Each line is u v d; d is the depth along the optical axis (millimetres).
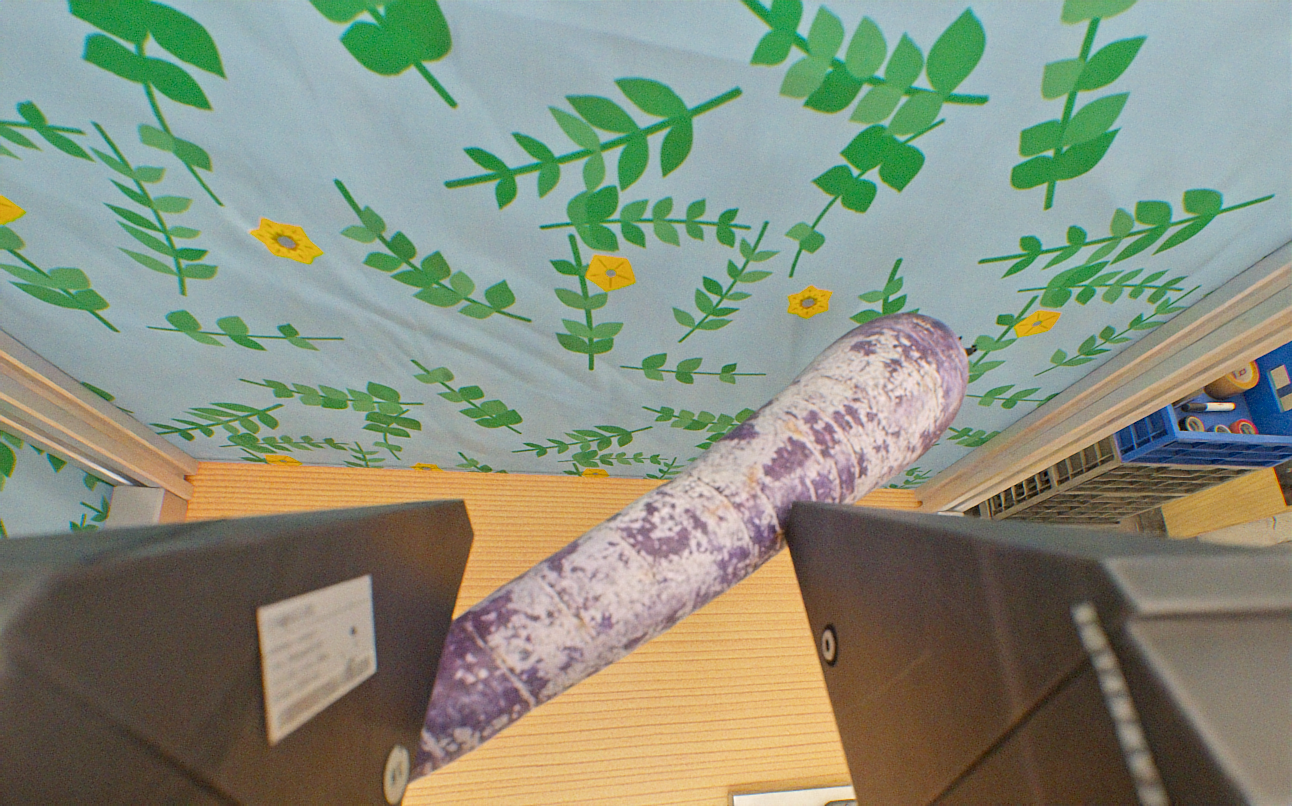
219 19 152
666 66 168
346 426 362
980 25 162
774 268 249
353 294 251
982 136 194
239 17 152
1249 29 166
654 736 418
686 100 178
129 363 290
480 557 424
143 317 259
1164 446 1073
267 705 57
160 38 155
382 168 195
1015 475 426
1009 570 56
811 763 438
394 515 87
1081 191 218
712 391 343
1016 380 348
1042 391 362
